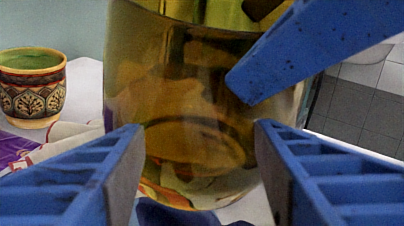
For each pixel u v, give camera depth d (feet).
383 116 5.938
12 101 1.841
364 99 5.974
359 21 0.344
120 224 0.315
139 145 0.420
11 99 1.837
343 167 0.309
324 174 0.311
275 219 0.318
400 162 2.073
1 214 0.268
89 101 2.239
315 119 6.402
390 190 0.264
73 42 2.722
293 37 0.375
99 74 2.549
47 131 1.817
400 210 0.220
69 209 0.235
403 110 5.792
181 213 1.333
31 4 2.343
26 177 0.304
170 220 1.371
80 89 2.347
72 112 2.118
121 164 0.328
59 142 1.605
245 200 1.679
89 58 2.747
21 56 2.014
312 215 0.231
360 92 5.966
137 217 1.315
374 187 0.264
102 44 2.979
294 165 0.295
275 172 0.327
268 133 0.389
